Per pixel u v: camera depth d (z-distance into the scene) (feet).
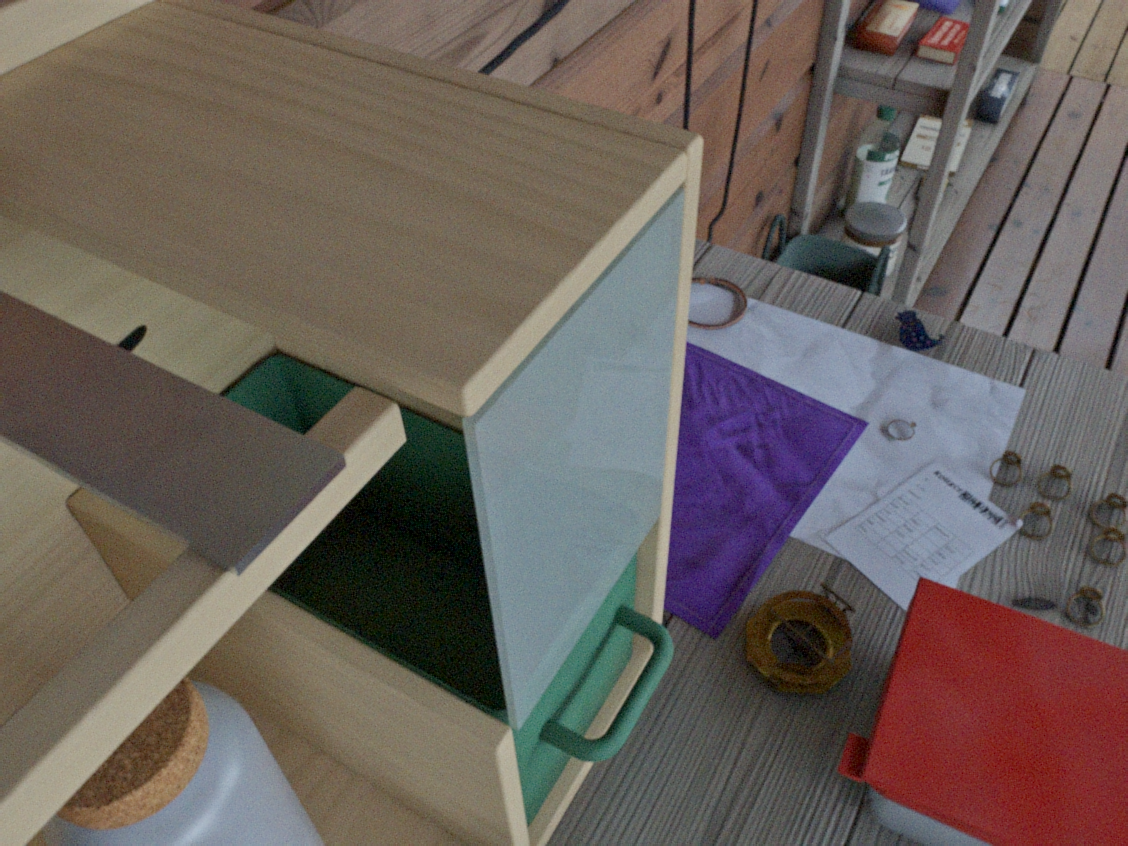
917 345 2.383
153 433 0.791
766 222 5.249
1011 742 1.493
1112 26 9.396
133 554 1.473
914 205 6.688
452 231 0.923
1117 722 1.512
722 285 2.612
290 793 1.242
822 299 2.564
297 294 0.861
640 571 1.626
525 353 0.844
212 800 1.034
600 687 1.648
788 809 1.636
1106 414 2.255
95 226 0.939
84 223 0.943
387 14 2.000
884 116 6.022
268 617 1.333
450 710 1.229
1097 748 1.484
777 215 5.155
